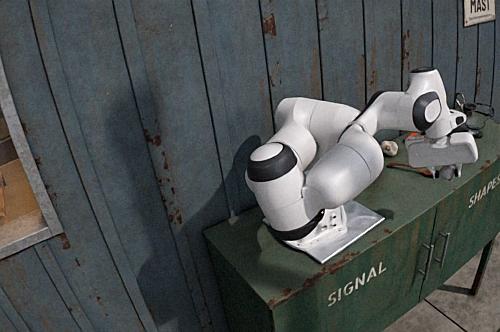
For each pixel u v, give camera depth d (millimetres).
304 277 1175
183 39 1106
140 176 1211
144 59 1074
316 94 1420
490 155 1533
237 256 1279
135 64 1061
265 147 876
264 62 1265
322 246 1252
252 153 894
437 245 1517
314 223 909
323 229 1255
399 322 2147
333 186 838
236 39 1186
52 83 966
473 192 1515
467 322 2037
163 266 1388
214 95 1218
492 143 1601
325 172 848
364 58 1466
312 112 1130
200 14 1092
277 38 1253
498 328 1935
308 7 1260
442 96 1023
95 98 1049
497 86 2080
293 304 1174
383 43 1485
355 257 1218
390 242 1309
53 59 943
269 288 1158
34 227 1109
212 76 1190
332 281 1226
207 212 1389
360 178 859
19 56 898
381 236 1266
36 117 985
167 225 1329
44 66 940
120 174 1175
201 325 1596
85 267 1234
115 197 1195
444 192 1392
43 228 1101
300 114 1123
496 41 1903
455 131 1714
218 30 1146
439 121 1046
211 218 1408
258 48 1235
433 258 1546
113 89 1065
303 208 891
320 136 1129
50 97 984
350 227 1303
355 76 1479
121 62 1046
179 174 1276
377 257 1305
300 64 1336
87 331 1324
